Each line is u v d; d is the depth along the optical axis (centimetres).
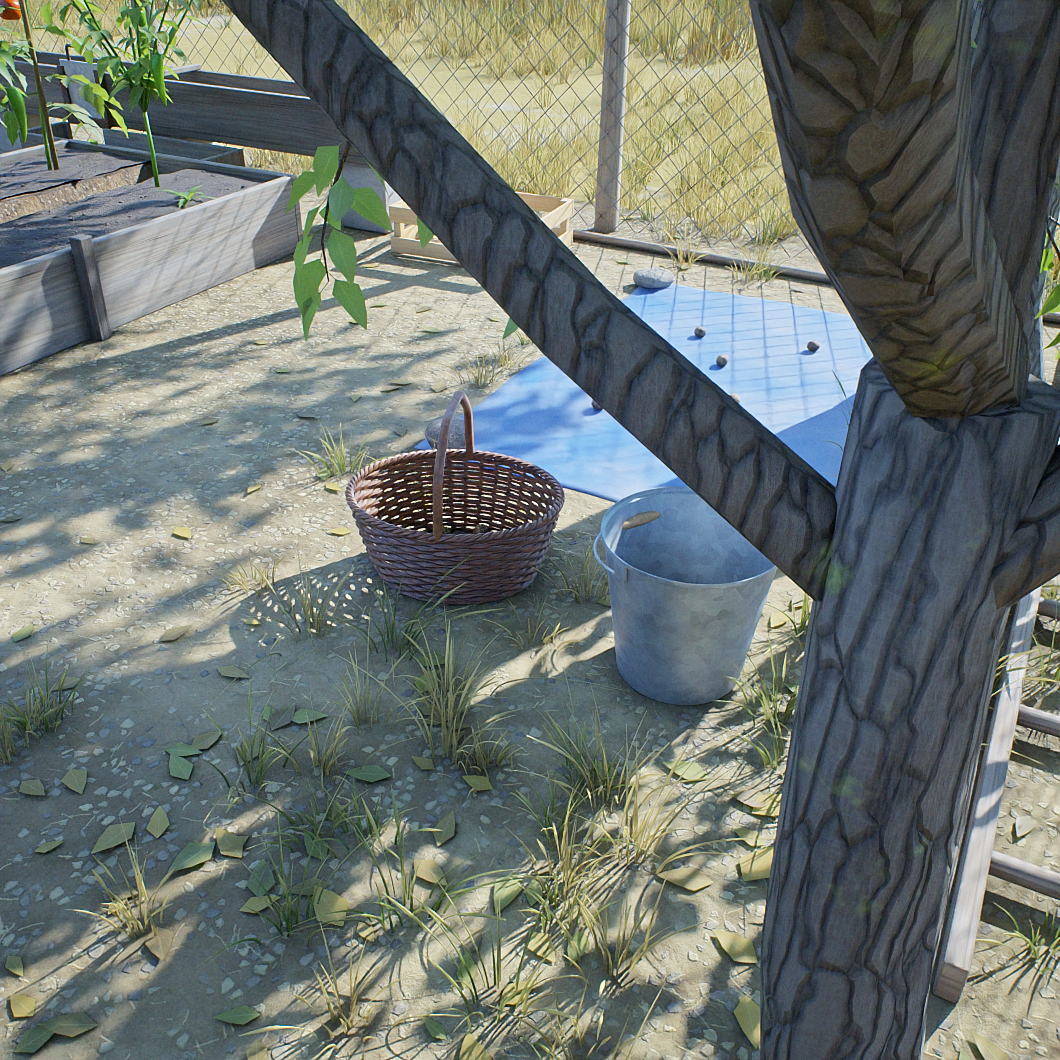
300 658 167.3
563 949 122.8
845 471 66.7
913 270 41.3
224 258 315.2
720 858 134.4
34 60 325.1
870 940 78.1
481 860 133.6
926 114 33.4
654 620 149.6
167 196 316.8
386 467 190.6
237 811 140.0
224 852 133.7
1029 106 55.2
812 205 38.6
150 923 125.1
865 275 41.9
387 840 136.2
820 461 225.7
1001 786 137.6
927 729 68.8
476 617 177.1
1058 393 62.4
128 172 348.4
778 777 146.6
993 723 148.3
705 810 141.3
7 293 253.3
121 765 146.9
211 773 145.8
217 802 134.1
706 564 169.2
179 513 204.3
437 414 243.1
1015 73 54.9
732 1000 117.6
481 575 175.7
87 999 116.7
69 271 267.4
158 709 156.7
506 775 146.2
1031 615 169.6
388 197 356.7
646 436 70.0
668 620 148.4
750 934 124.9
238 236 318.1
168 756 148.5
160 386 254.0
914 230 38.8
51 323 266.6
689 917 126.8
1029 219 57.5
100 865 132.3
